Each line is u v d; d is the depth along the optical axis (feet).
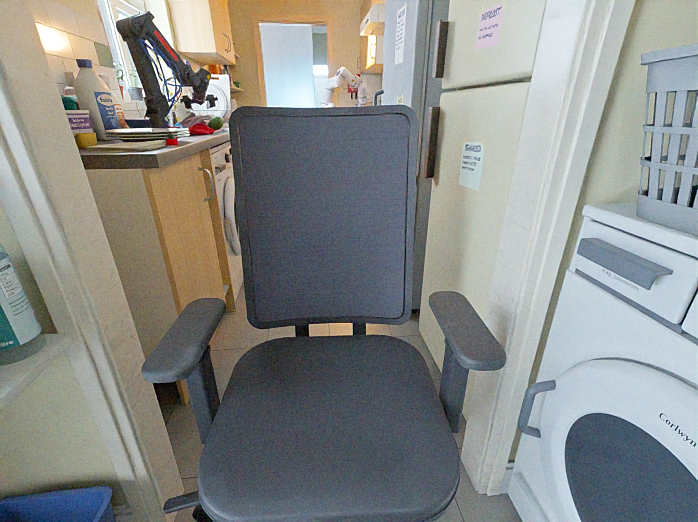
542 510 2.704
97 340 2.177
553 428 2.285
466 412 3.777
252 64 14.870
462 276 3.678
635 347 1.836
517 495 3.046
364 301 3.188
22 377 1.776
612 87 1.920
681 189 1.593
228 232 5.918
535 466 2.751
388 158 2.844
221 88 9.008
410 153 2.776
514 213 2.399
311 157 2.879
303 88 26.125
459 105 3.546
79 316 2.098
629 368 1.778
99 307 2.164
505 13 2.693
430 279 4.690
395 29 5.200
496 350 1.966
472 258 3.427
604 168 2.108
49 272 1.945
